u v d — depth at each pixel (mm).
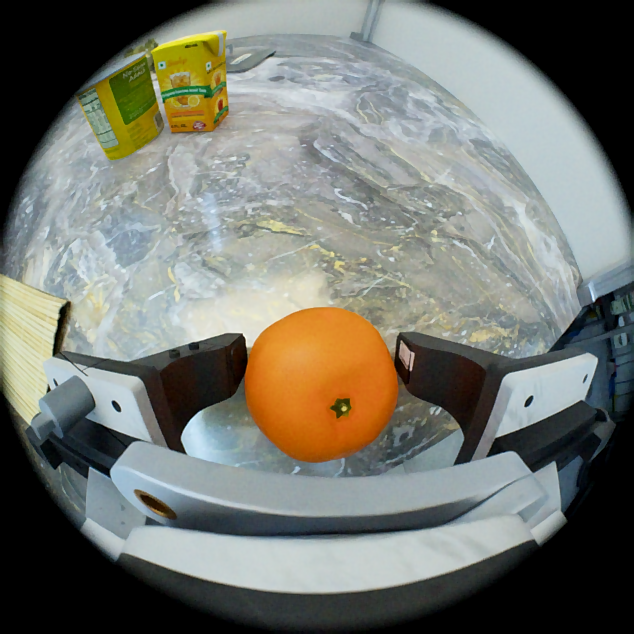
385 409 92
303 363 85
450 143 224
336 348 88
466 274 167
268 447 118
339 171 176
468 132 250
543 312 176
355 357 89
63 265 122
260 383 87
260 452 117
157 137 168
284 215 157
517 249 190
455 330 153
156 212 145
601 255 169
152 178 153
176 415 67
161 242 140
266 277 144
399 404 134
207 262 141
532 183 253
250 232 150
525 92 164
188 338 128
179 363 72
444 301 157
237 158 168
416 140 210
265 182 163
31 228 120
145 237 139
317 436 82
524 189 236
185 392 74
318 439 82
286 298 142
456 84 282
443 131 232
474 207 193
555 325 176
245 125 182
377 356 94
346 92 226
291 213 158
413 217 173
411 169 191
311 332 90
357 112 211
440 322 152
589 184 149
